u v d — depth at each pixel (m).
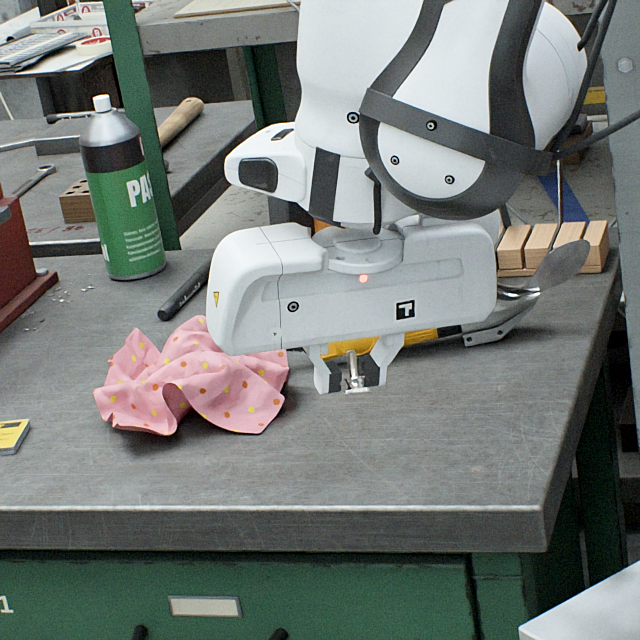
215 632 1.395
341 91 1.013
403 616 1.336
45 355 1.661
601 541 1.814
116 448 1.430
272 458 1.364
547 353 1.472
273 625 1.375
